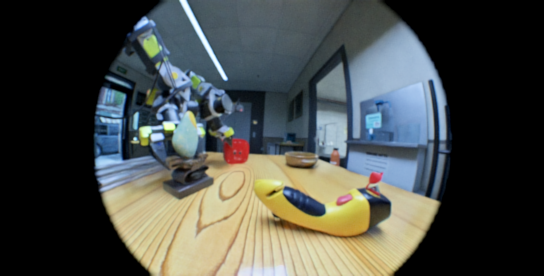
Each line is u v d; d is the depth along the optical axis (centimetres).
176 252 6.5
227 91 357.4
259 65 222.9
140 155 202.9
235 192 22.7
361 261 6.2
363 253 7.1
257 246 9.8
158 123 19.8
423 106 31.7
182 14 74.9
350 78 94.8
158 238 7.1
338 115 404.8
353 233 9.7
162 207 12.4
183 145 18.8
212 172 34.0
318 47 152.1
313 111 195.1
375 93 67.9
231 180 29.3
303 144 218.6
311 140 197.7
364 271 5.0
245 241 10.4
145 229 7.2
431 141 28.7
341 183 28.8
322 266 6.9
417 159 30.7
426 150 31.6
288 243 10.4
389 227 9.4
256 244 10.1
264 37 141.8
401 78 43.5
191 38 123.0
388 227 9.5
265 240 10.8
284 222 14.3
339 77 220.1
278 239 11.0
